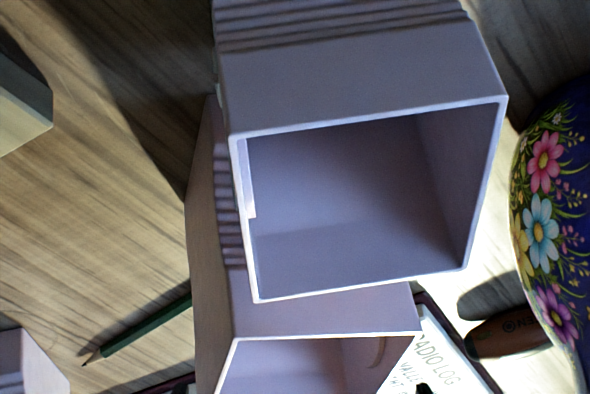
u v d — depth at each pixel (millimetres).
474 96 185
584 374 290
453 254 246
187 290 427
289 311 266
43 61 292
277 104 186
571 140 311
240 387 325
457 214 238
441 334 484
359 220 253
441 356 505
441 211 254
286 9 213
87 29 284
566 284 298
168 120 325
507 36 317
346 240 250
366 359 310
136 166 344
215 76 310
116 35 288
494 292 479
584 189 297
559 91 341
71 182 346
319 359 337
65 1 273
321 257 247
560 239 300
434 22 203
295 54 195
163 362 486
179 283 420
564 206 301
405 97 186
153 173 349
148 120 324
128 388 506
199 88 314
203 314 310
